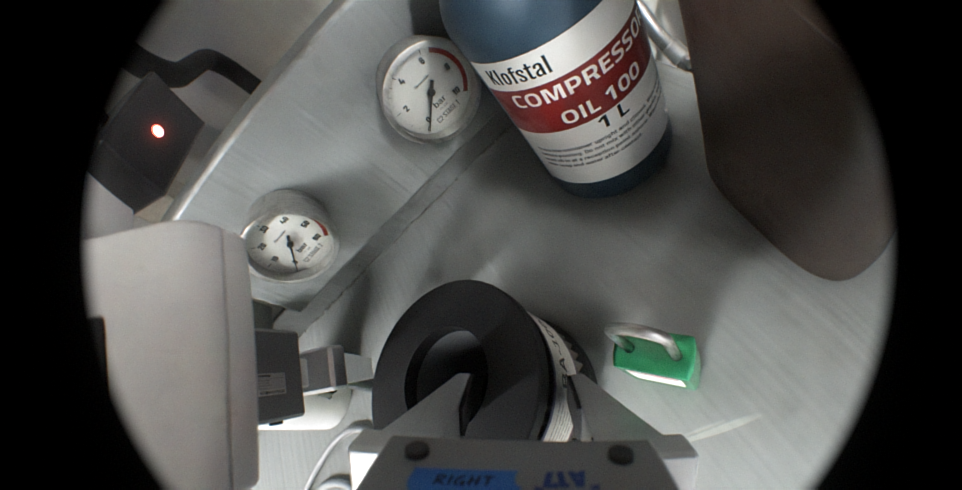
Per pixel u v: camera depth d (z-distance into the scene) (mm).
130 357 62
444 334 185
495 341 158
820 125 93
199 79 320
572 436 176
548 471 75
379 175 266
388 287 341
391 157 262
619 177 225
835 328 148
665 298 201
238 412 69
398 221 354
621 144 202
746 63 107
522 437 133
